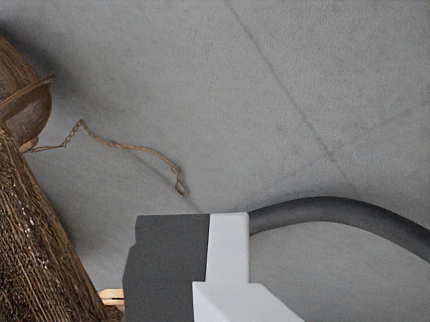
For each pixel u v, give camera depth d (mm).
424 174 239
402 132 230
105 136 313
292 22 218
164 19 243
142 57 263
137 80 274
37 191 99
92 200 362
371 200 262
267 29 225
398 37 204
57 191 373
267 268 331
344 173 258
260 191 290
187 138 286
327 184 267
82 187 357
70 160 343
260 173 281
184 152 294
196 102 267
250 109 256
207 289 75
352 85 225
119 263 402
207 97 262
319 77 229
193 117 275
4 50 276
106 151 322
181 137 288
